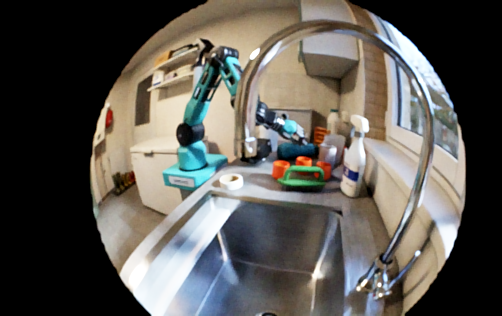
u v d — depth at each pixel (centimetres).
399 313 13.0
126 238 119.9
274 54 14.1
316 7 55.8
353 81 90.3
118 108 178.3
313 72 132.9
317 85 151.4
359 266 29.8
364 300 21.2
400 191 35.9
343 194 59.1
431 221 18.4
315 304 43.3
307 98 158.8
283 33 12.4
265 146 82.8
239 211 55.4
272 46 13.3
